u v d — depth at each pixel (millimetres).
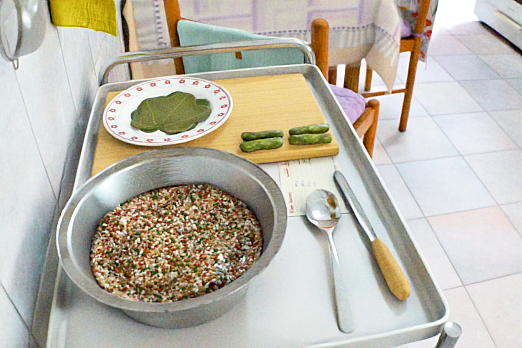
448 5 3504
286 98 779
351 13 1451
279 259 533
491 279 1430
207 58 1094
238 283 405
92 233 496
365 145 1488
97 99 784
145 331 458
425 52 1867
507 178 1825
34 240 491
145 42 1394
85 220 489
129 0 1304
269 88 806
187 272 453
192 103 756
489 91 2398
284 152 663
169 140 656
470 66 2632
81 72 794
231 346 446
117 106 737
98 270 465
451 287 1413
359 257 533
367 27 1481
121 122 705
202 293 434
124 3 1402
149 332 457
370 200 608
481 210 1682
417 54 1852
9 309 397
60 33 668
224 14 1385
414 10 1828
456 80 2486
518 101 2322
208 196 540
